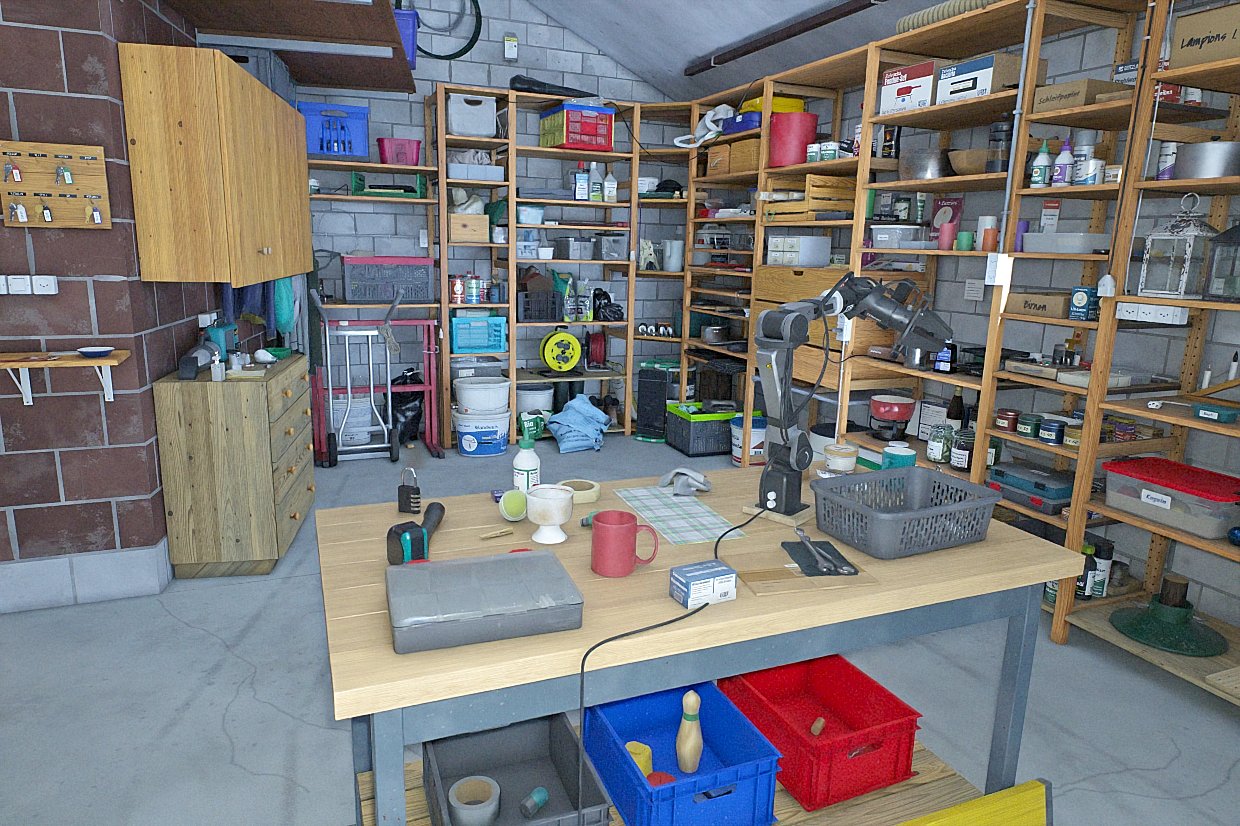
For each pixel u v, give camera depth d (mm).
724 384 5617
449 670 1077
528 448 1748
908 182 3342
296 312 4305
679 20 4603
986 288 3632
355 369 5347
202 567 3133
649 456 5111
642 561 1420
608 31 5177
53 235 2644
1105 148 3002
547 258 5171
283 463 3207
